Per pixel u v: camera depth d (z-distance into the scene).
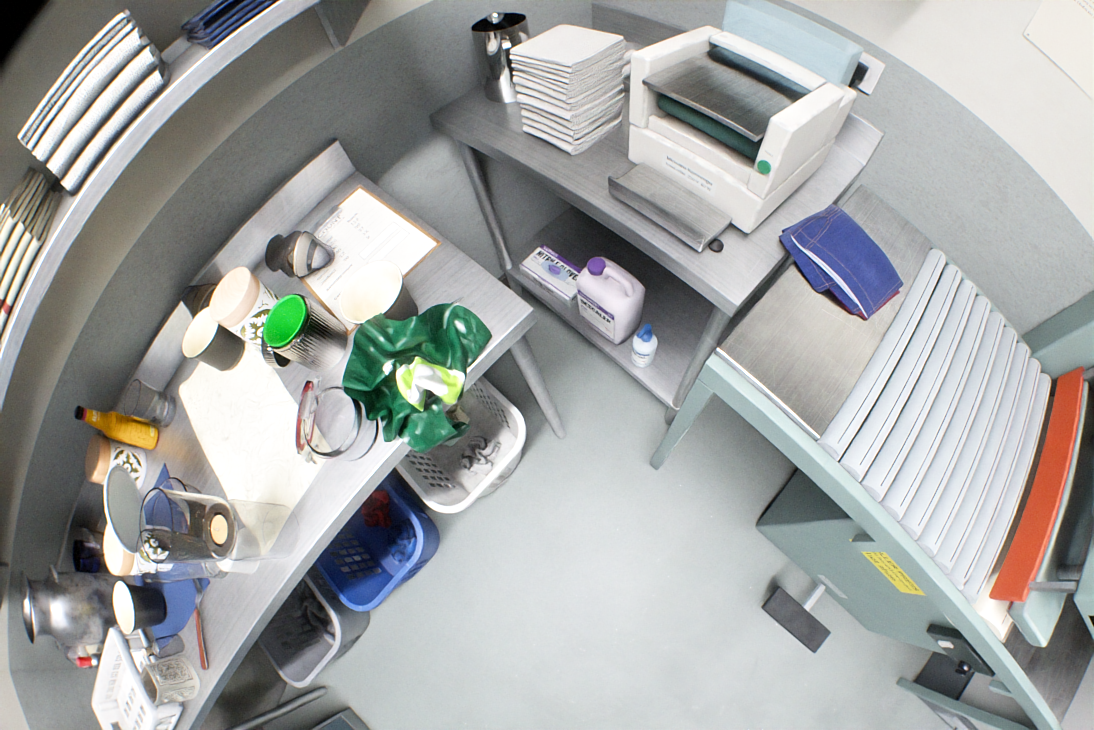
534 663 1.278
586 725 1.220
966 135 0.466
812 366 0.560
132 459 0.518
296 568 0.520
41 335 0.254
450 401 0.524
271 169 0.555
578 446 1.456
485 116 0.736
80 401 0.400
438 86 0.709
